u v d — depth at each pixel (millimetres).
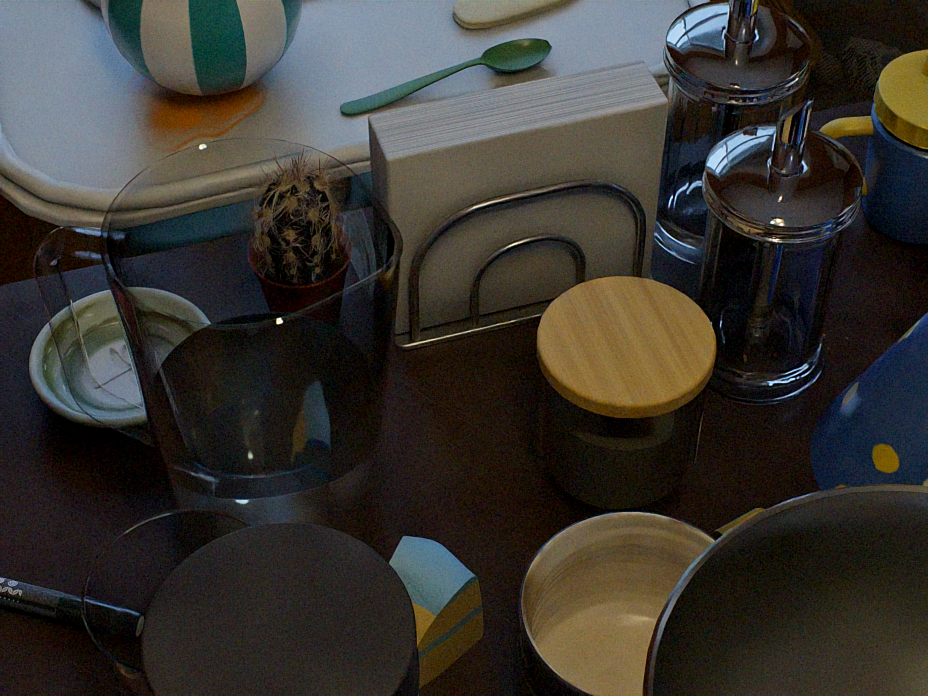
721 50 882
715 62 877
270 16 996
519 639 735
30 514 852
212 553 522
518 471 869
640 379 790
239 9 981
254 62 1009
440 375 913
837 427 855
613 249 930
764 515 599
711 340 806
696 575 586
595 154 875
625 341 806
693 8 912
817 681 675
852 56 2215
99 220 988
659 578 780
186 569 518
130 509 854
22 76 1075
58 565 831
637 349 803
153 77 1017
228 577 516
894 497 609
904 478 820
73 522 848
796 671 668
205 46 986
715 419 891
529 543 838
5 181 1009
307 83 1069
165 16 976
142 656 498
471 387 907
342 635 502
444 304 921
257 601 510
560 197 889
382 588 513
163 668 495
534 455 876
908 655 660
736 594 613
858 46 2087
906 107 922
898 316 940
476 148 847
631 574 781
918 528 615
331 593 512
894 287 955
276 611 508
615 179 892
